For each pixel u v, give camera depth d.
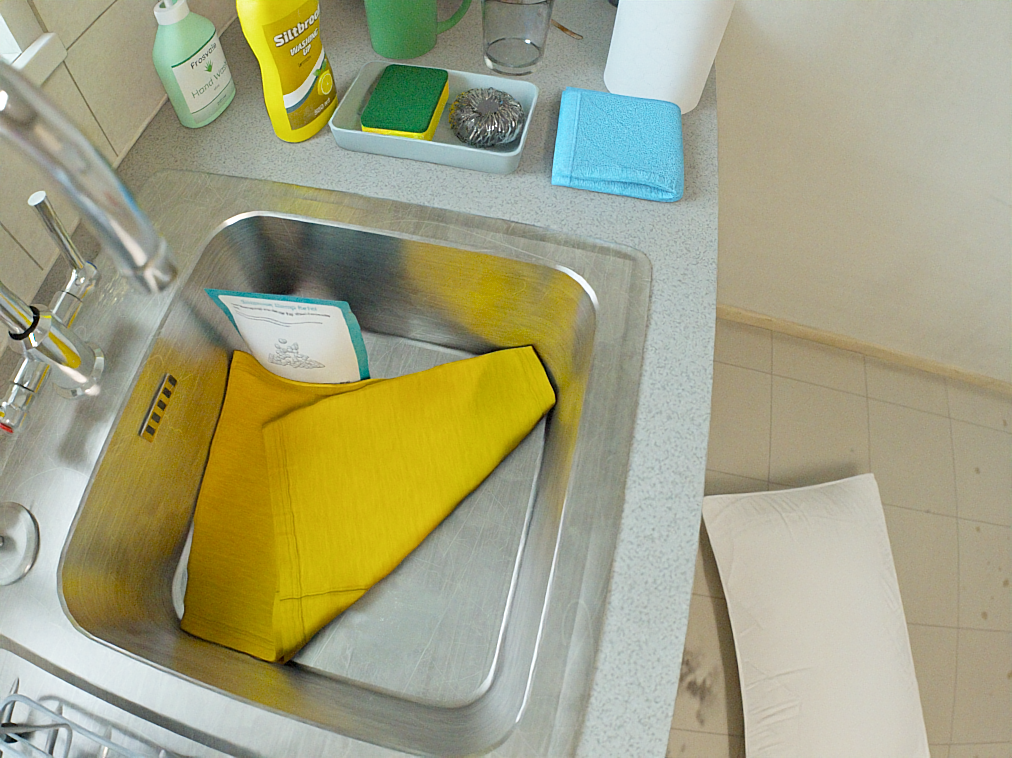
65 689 0.335
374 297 0.594
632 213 0.528
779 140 1.023
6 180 0.406
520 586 0.519
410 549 0.537
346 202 0.518
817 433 1.421
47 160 0.168
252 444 0.585
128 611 0.433
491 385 0.619
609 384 0.449
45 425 0.414
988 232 1.034
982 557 1.275
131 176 0.536
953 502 1.343
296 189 0.523
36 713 0.324
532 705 0.349
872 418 1.445
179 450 0.512
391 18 0.565
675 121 0.554
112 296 0.469
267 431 0.581
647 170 0.515
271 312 0.496
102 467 0.410
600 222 0.522
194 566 0.527
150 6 0.511
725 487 1.354
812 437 1.416
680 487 0.418
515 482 0.585
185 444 0.521
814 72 0.873
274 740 0.330
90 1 0.429
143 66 0.535
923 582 1.250
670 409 0.445
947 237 1.089
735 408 1.444
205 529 0.543
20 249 0.443
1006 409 1.472
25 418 0.366
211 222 0.506
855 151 0.987
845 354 1.528
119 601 0.429
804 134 0.992
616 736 0.342
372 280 0.570
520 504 0.575
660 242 0.515
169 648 0.406
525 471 0.590
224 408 0.575
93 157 0.182
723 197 1.194
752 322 1.538
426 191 0.530
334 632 0.514
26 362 0.370
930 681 1.140
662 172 0.517
